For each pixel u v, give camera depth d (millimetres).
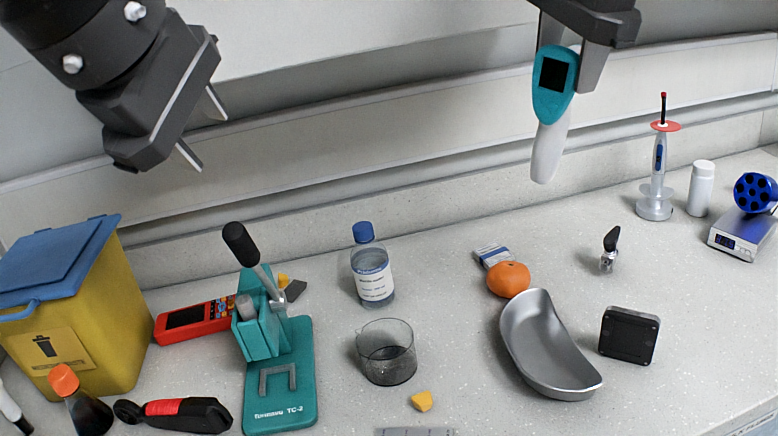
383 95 808
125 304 707
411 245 925
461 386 610
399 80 837
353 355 691
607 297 707
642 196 942
